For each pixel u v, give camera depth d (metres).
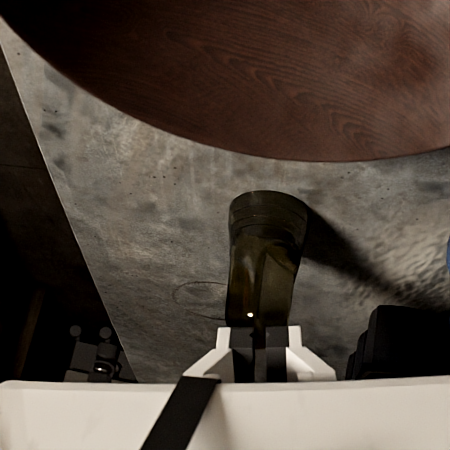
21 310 3.000
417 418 0.174
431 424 0.171
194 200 0.311
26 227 2.204
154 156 0.284
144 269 0.389
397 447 0.165
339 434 0.172
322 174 0.277
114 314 0.466
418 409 0.178
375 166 0.266
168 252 0.364
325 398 0.186
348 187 0.283
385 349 0.362
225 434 0.175
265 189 0.294
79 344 2.970
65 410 0.188
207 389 0.193
